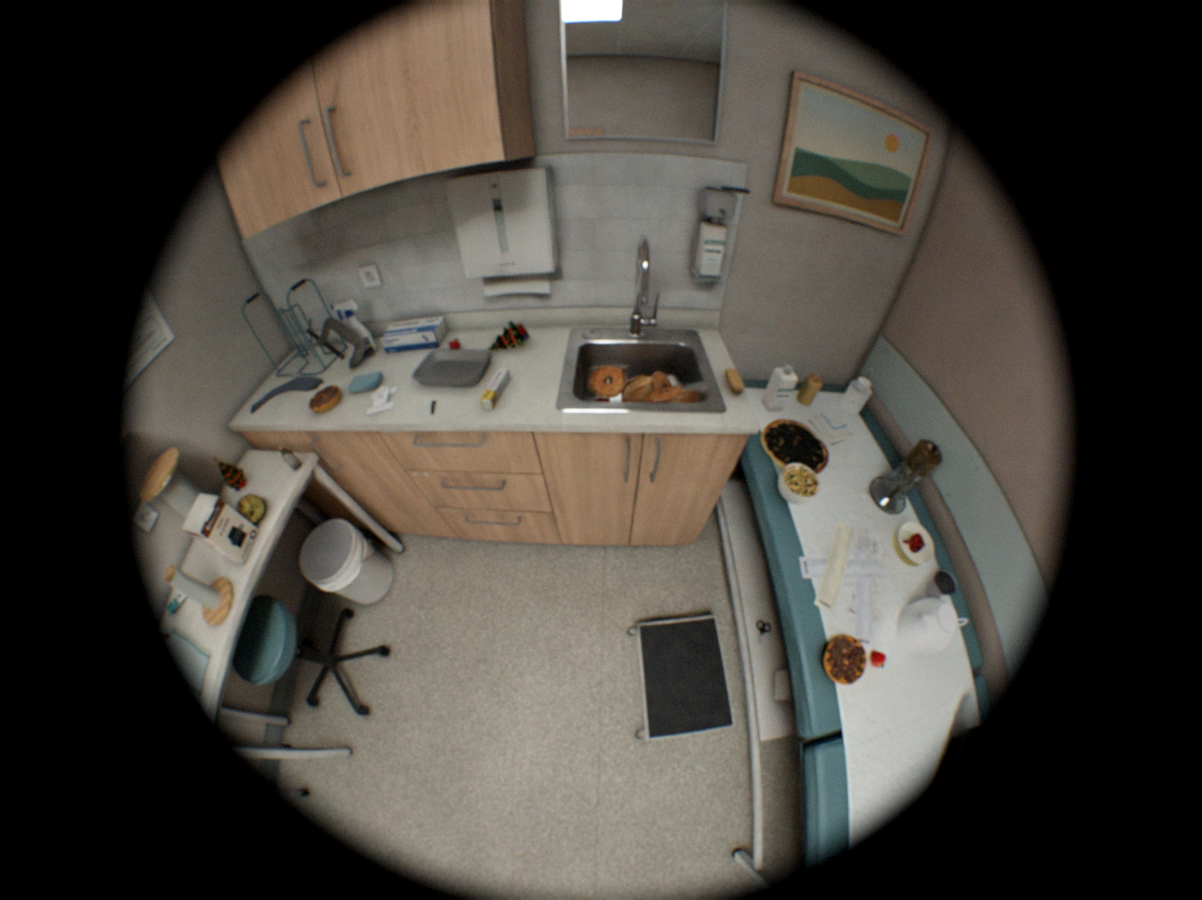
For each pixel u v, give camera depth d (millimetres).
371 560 1235
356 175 503
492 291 997
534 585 1387
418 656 1147
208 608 512
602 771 882
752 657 959
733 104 601
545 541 1404
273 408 892
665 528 1278
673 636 1037
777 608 728
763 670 924
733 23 422
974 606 568
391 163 499
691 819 733
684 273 989
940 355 774
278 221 537
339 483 1126
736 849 615
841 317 1057
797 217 816
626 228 890
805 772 436
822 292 994
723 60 505
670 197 813
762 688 883
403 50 321
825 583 696
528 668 1147
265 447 969
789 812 688
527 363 986
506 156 531
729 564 1213
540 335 1100
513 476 1026
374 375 933
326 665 967
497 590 1367
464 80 393
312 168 444
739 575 1168
